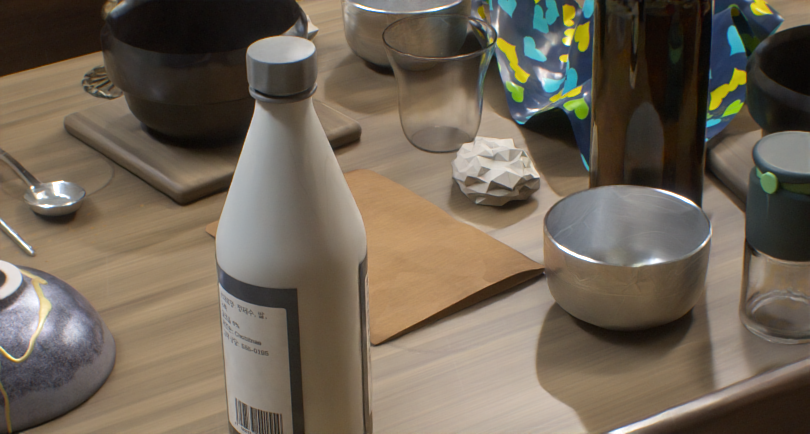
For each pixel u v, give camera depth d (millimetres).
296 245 950
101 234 1275
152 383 1120
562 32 1518
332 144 1368
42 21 1605
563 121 1406
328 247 956
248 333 977
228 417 1030
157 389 1115
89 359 1110
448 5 1450
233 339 989
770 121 1247
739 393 866
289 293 958
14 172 1355
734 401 863
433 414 1088
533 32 1487
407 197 1301
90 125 1385
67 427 1083
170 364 1138
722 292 1195
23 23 1595
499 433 1070
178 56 1294
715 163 1320
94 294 1208
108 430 1080
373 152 1369
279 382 985
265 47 936
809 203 1088
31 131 1411
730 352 1136
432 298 1184
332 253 958
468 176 1292
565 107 1326
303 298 961
